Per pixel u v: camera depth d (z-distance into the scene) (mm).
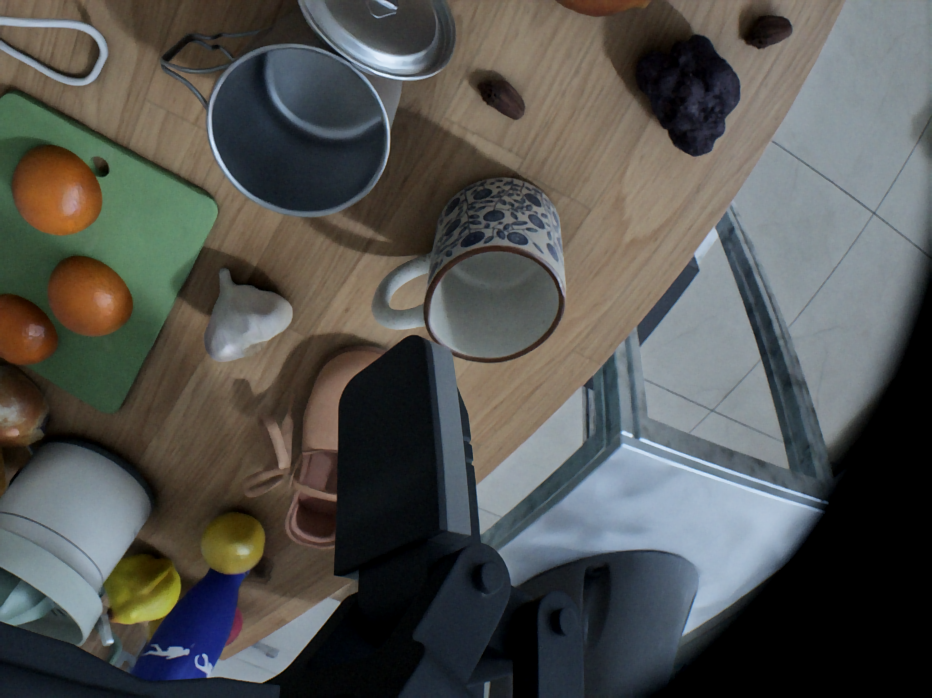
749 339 1073
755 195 1013
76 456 663
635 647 387
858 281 909
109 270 581
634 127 376
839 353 954
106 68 531
